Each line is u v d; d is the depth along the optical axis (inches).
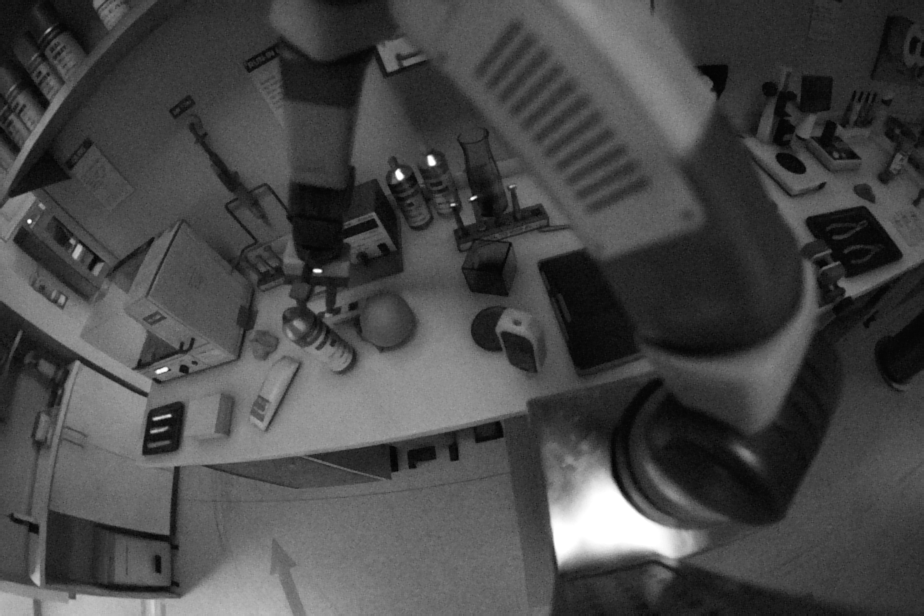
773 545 33.82
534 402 14.95
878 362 39.08
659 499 9.44
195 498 61.54
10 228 34.70
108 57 12.17
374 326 23.33
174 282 24.37
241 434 26.27
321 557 50.44
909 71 17.48
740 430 5.52
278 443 24.99
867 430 35.33
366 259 31.94
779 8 18.39
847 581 24.45
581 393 14.60
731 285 4.32
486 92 4.85
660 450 8.23
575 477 12.82
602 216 5.18
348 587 46.78
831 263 18.99
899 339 34.44
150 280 21.76
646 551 10.50
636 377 14.33
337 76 7.93
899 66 17.72
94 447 44.36
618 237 5.24
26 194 38.62
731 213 3.85
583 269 26.08
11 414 31.00
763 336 4.39
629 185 4.48
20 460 30.07
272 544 53.07
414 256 31.87
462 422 22.66
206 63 19.74
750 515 6.00
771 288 4.08
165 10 12.73
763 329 4.33
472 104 5.30
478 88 4.88
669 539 10.47
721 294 4.54
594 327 23.33
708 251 4.29
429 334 26.97
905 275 25.16
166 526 54.50
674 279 5.03
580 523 11.80
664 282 5.22
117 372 55.31
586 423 13.86
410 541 49.56
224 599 47.51
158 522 52.90
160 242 25.05
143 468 54.94
